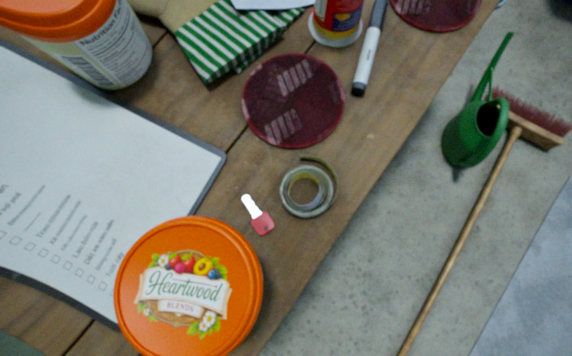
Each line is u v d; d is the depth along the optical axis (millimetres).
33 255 343
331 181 367
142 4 386
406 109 386
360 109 385
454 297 1126
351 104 387
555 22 1356
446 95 1288
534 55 1328
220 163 366
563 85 1299
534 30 1351
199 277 236
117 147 369
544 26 1354
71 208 353
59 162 364
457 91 1292
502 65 1319
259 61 398
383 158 373
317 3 362
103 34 308
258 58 399
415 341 1095
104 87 382
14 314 336
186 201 356
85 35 295
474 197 1201
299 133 373
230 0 388
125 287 234
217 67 368
